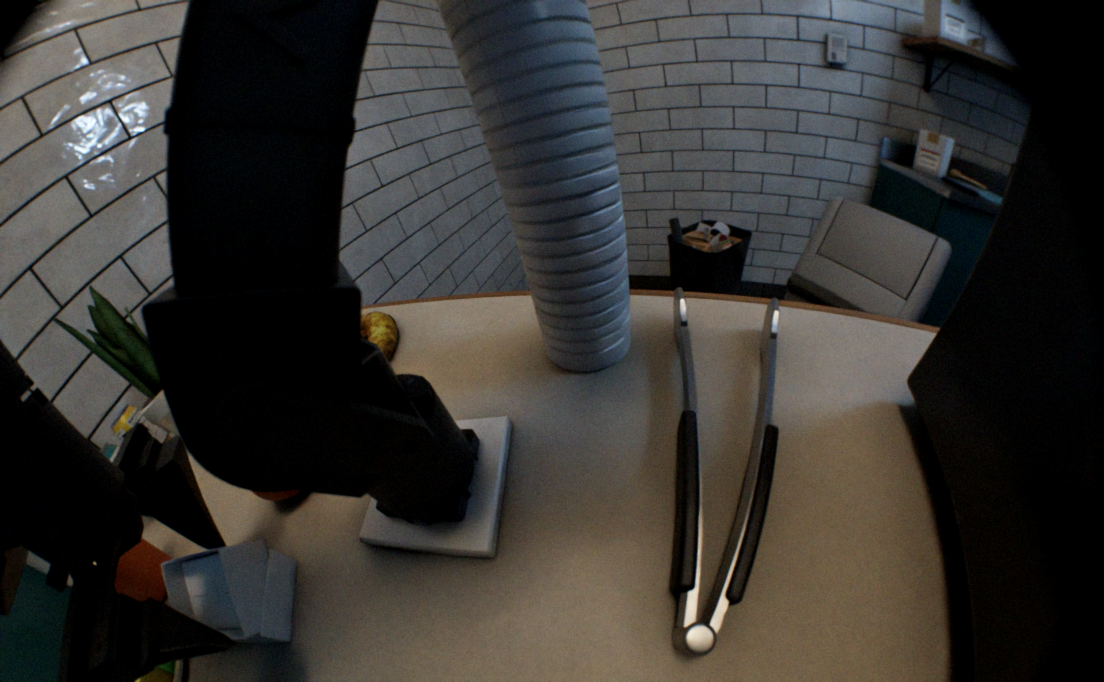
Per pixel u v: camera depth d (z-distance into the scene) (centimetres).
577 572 13.1
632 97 97.8
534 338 25.6
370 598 14.7
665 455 15.6
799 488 11.7
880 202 66.8
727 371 17.7
